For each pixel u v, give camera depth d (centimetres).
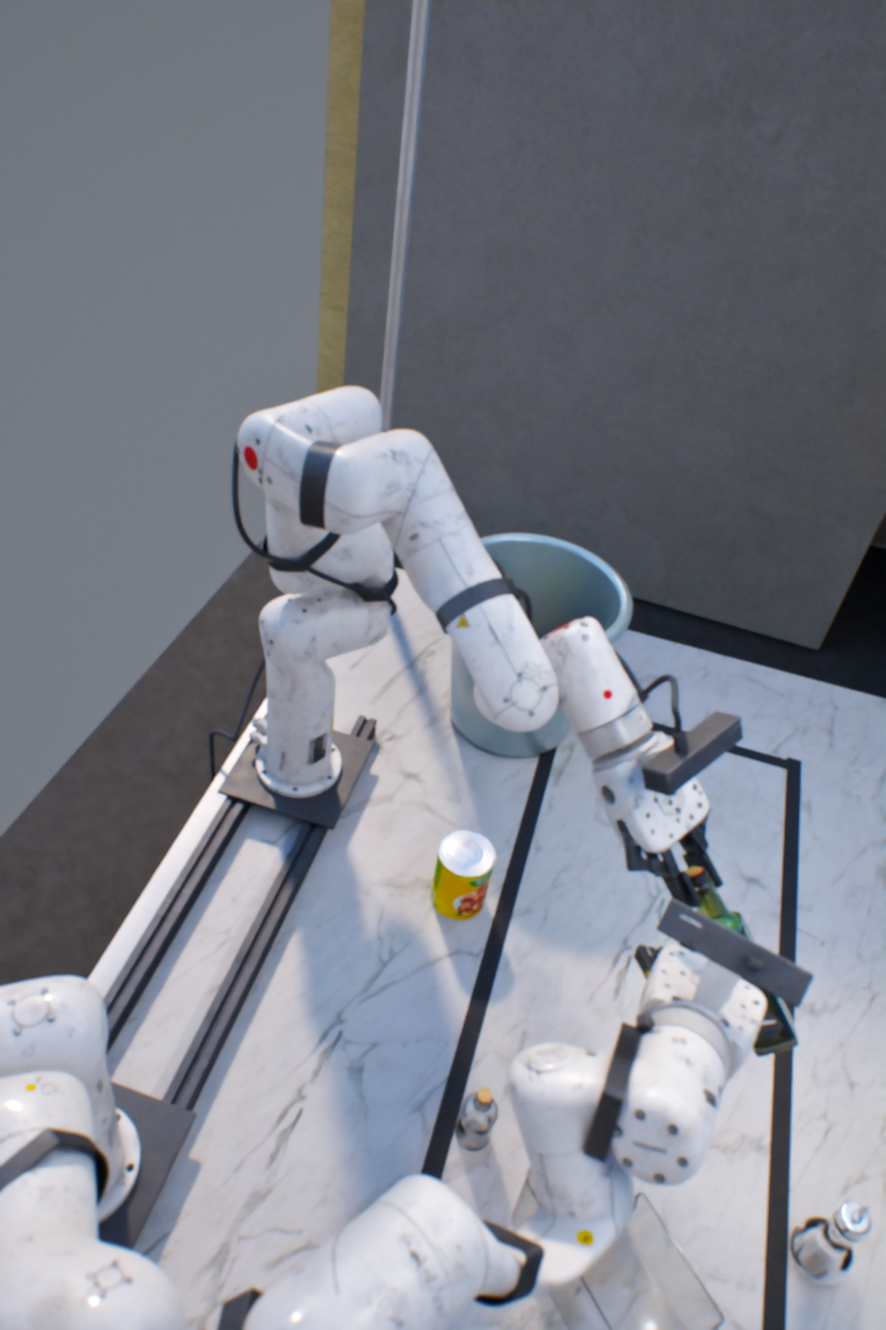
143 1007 118.7
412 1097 113.6
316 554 117.4
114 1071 112.5
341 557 119.6
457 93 250.1
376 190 271.7
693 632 312.4
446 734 158.7
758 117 231.0
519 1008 123.5
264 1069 114.4
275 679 129.6
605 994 126.1
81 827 231.9
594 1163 73.3
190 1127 105.5
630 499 301.0
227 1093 111.9
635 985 127.5
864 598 336.3
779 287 251.2
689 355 269.1
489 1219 104.6
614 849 144.2
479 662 93.6
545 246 265.1
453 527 98.4
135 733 256.1
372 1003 122.0
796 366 261.2
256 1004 120.4
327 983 123.4
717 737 94.6
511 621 94.0
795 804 154.6
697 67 229.2
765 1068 120.6
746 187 240.4
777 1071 120.5
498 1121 112.5
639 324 268.8
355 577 122.7
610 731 98.7
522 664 93.5
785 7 217.1
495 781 152.0
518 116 248.4
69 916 213.7
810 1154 113.2
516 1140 111.1
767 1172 111.2
